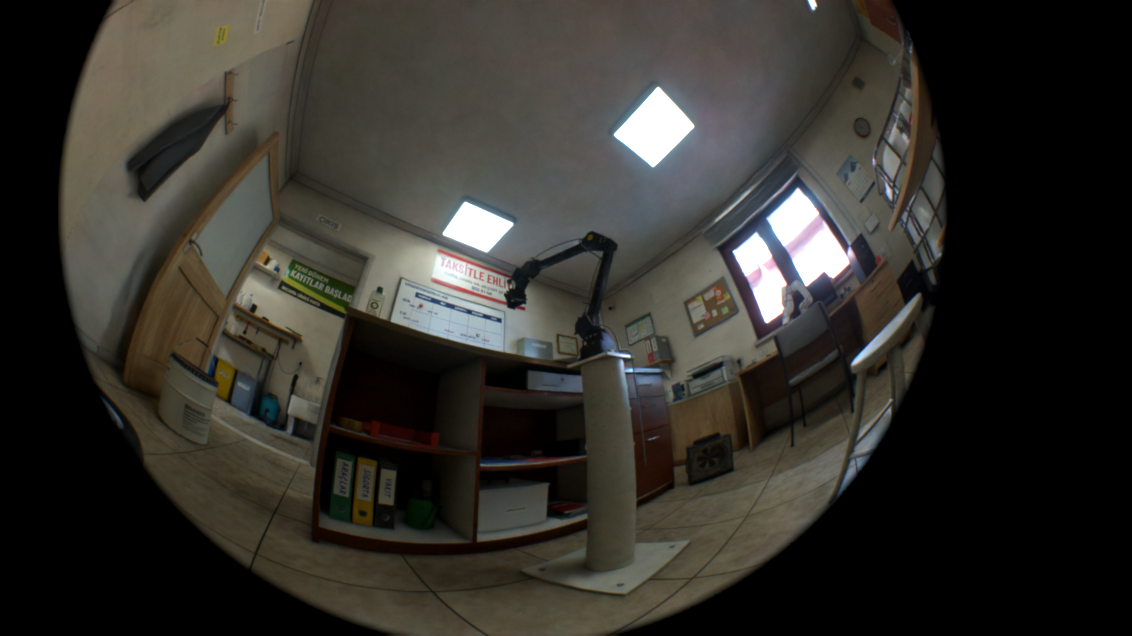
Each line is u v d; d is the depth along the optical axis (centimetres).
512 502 69.9
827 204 141.0
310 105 204.4
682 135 210.7
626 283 373.7
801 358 115.1
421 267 286.5
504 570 29.3
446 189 271.6
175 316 69.0
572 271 362.2
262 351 220.6
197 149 79.4
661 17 149.6
